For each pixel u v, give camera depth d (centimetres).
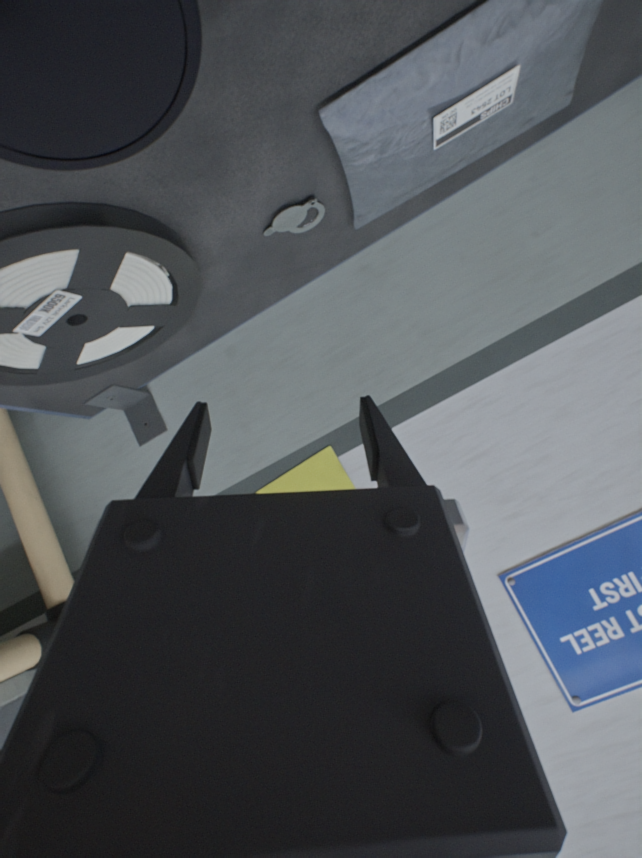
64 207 26.1
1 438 49.9
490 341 44.1
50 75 14.5
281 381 48.7
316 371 47.9
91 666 6.9
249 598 7.8
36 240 25.3
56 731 6.2
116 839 5.4
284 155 30.0
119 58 14.8
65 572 48.2
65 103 15.3
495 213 44.6
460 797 5.7
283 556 8.5
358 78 27.3
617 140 42.5
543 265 43.4
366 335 46.9
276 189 32.4
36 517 48.6
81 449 53.9
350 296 47.5
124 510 9.3
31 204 25.2
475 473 43.7
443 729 6.1
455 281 45.1
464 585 8.0
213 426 50.2
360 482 46.2
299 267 42.7
